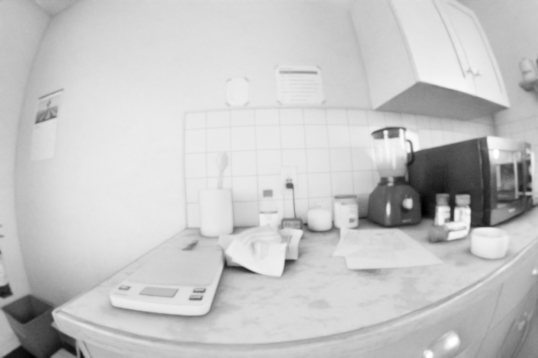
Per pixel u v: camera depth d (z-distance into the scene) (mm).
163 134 781
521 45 463
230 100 796
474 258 250
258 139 791
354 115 812
